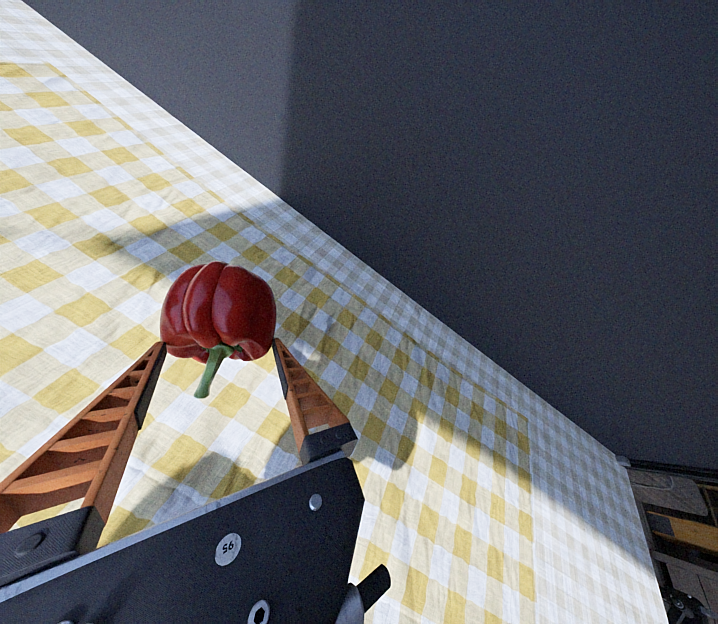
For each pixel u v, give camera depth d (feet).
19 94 1.006
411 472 1.021
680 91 0.554
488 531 1.056
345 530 0.274
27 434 0.611
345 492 0.312
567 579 1.128
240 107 1.107
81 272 0.820
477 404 1.383
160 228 1.015
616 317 1.016
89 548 0.226
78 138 1.034
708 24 0.484
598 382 1.337
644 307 0.935
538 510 1.236
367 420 1.039
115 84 1.265
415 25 0.668
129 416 0.321
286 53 0.862
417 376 1.277
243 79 1.004
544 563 1.112
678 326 0.929
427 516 0.968
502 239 0.996
